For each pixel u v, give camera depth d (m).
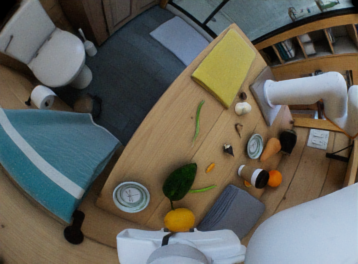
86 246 0.138
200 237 0.164
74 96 0.824
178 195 0.275
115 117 1.017
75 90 0.817
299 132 0.513
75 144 0.284
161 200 0.329
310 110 1.028
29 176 0.090
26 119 0.141
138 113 1.089
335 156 0.279
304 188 0.365
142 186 0.279
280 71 0.915
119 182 0.279
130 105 1.049
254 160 0.449
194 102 0.317
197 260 0.083
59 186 0.131
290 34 0.512
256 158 0.452
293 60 0.750
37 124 0.181
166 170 0.320
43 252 0.056
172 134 0.310
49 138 0.193
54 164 0.158
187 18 0.981
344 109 0.151
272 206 0.452
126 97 1.022
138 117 1.096
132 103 1.053
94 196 0.290
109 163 0.565
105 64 0.880
